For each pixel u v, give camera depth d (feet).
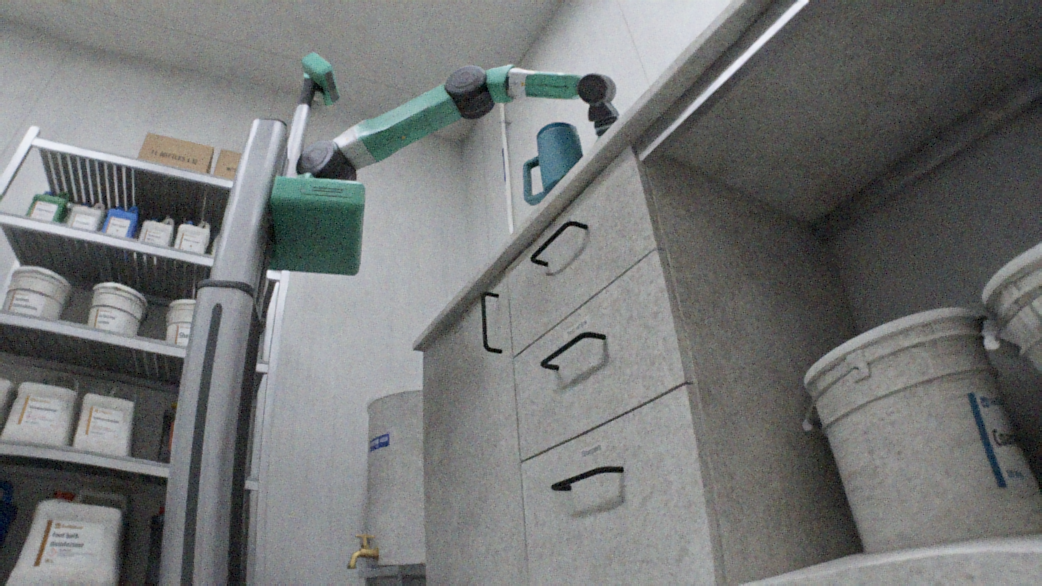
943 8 2.128
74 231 5.436
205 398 2.959
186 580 2.448
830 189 3.375
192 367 3.027
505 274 3.988
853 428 2.073
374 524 5.802
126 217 6.205
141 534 5.538
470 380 4.159
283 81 9.468
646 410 2.480
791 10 2.075
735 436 2.302
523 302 3.682
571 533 2.750
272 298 7.735
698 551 2.015
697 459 2.149
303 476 6.921
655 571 2.185
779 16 2.137
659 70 6.002
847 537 2.399
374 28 8.723
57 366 5.764
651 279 2.628
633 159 2.918
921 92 2.587
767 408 2.503
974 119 2.671
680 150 3.051
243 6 7.947
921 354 1.898
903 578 1.296
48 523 4.339
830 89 2.615
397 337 8.578
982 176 2.762
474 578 3.520
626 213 2.893
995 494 1.641
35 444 4.360
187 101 8.552
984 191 2.742
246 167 3.851
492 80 4.129
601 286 2.970
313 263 4.401
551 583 2.792
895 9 2.142
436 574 4.041
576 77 3.887
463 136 11.141
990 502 1.635
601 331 2.895
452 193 10.503
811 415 2.674
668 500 2.232
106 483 5.511
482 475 3.712
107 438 5.042
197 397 2.949
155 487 5.803
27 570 4.113
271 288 6.901
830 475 2.540
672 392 2.360
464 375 4.268
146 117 8.015
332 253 4.301
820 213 3.610
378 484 5.960
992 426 1.741
